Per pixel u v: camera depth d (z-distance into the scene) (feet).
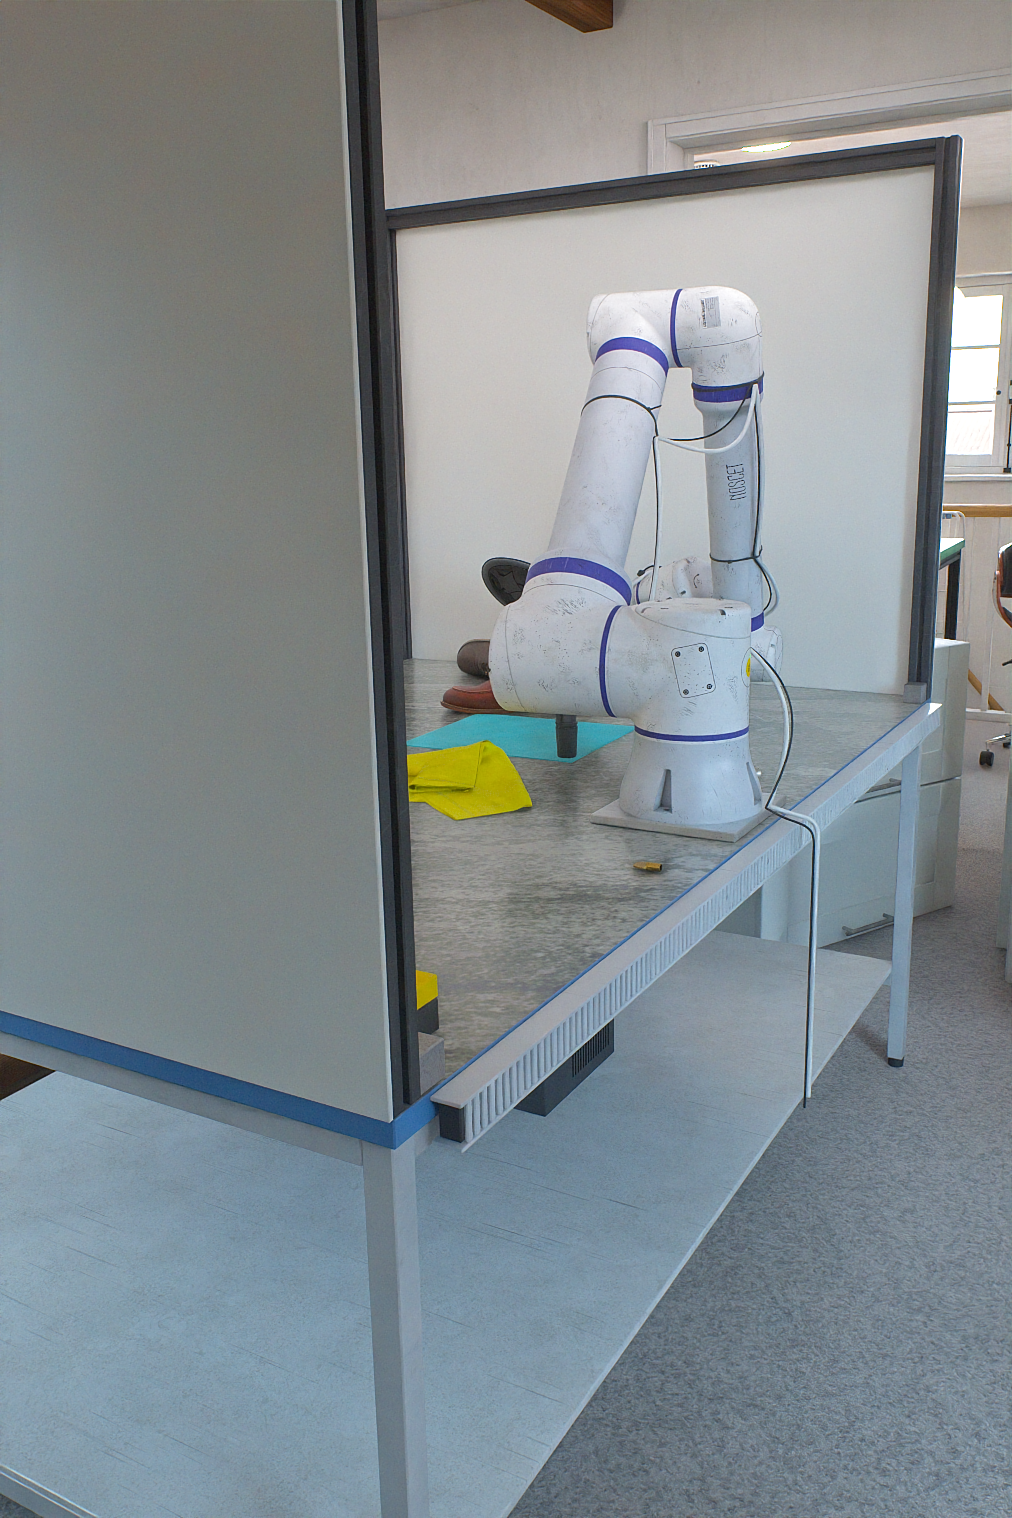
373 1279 3.555
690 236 8.723
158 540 3.296
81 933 3.779
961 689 11.671
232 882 3.425
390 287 9.842
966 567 19.718
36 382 3.393
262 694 3.232
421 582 10.403
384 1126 3.366
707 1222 6.091
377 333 2.960
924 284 8.058
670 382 9.011
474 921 4.725
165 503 3.258
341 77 2.755
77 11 3.065
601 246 9.050
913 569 8.460
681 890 5.002
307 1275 5.767
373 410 3.009
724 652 5.615
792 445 8.681
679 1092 7.310
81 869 3.718
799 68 9.765
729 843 5.569
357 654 3.057
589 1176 6.494
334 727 3.140
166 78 2.978
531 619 5.946
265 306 2.976
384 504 3.050
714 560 7.261
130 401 3.243
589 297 9.175
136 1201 6.365
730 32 9.946
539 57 10.705
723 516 7.080
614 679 5.754
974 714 20.063
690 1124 6.966
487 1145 6.802
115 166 3.107
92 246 3.197
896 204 8.040
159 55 2.974
